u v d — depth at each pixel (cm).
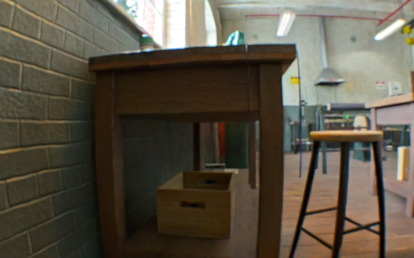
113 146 83.0
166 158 176.3
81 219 76.7
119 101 83.9
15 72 50.9
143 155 135.1
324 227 137.2
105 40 94.2
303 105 552.5
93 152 87.2
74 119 76.2
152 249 81.6
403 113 146.2
